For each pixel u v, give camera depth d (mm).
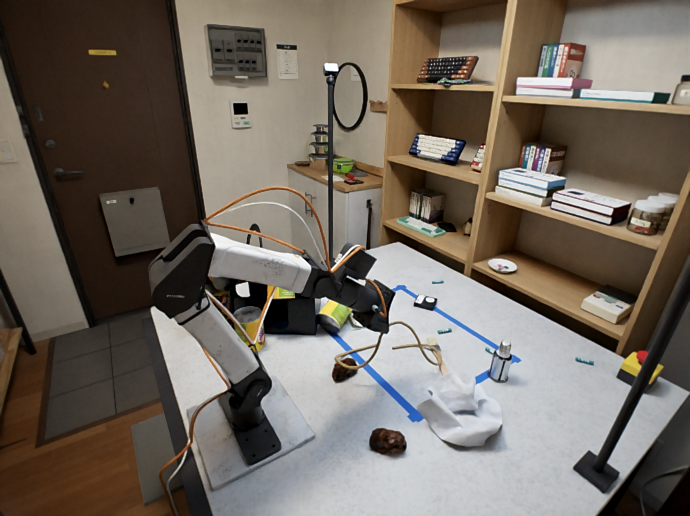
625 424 598
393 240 2035
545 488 641
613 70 1158
